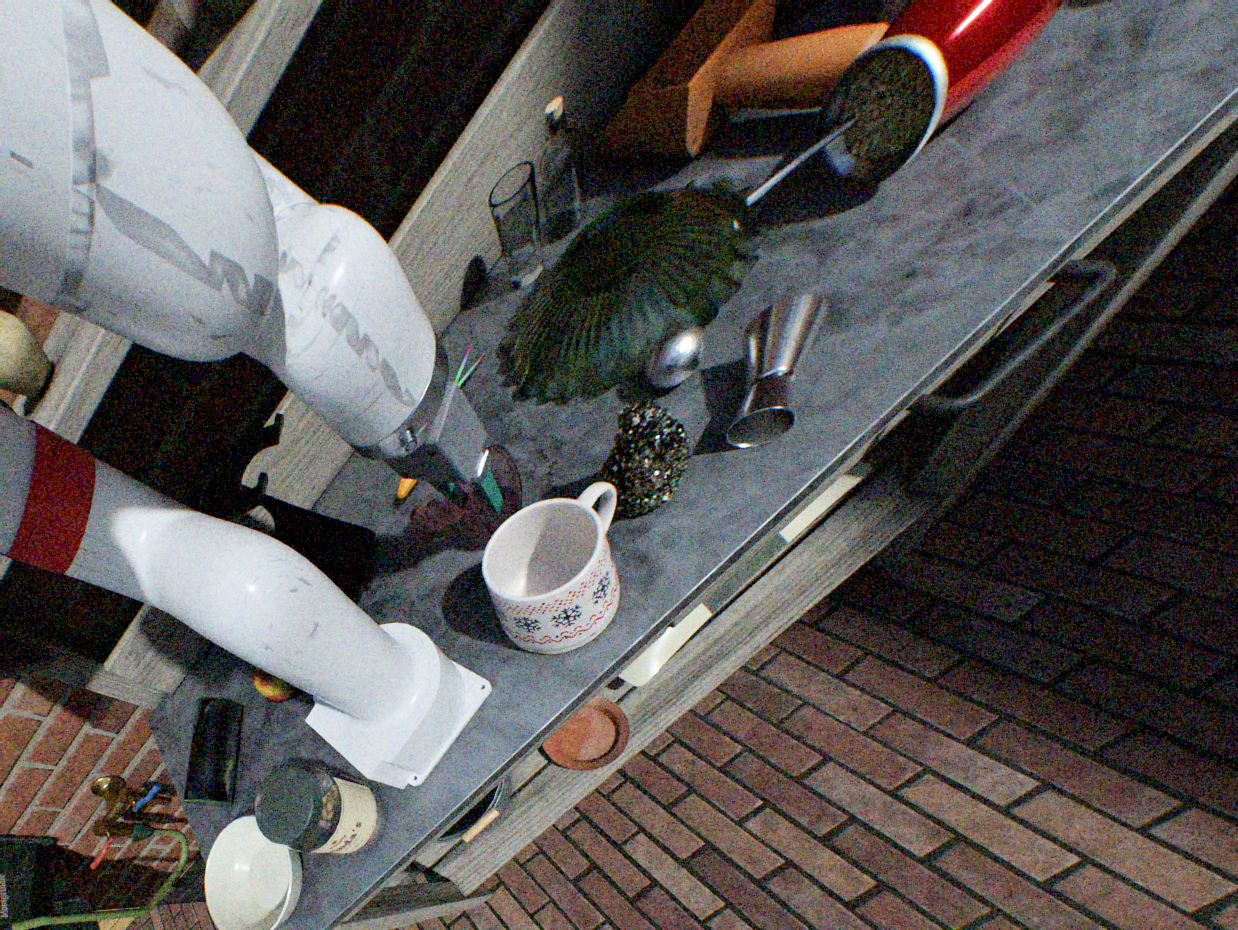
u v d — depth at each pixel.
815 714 0.901
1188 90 0.264
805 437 0.332
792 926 0.851
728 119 0.423
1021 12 0.275
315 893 0.491
